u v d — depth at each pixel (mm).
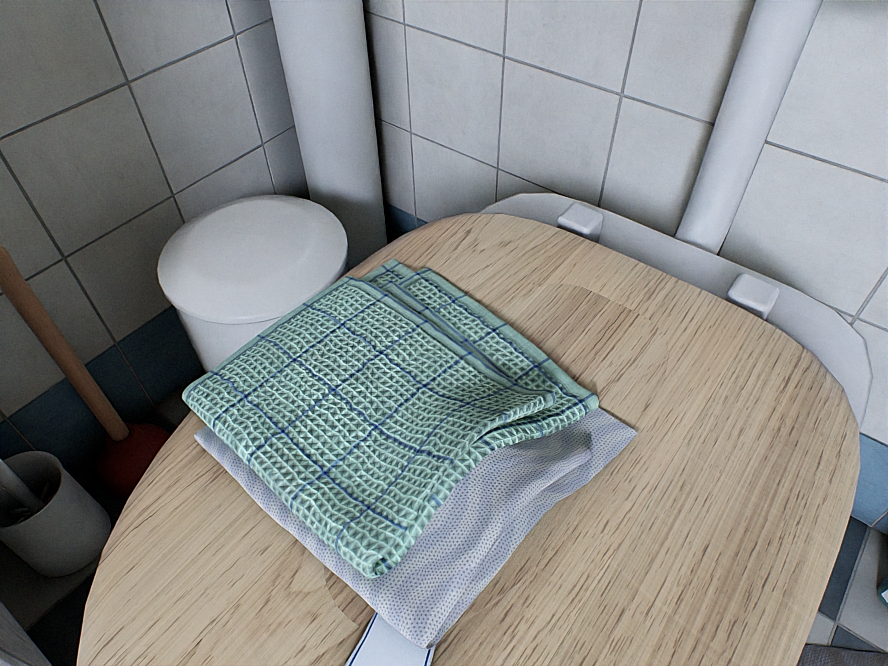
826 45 528
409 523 307
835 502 356
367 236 974
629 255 559
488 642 304
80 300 771
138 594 323
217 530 344
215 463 372
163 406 957
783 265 671
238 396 390
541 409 360
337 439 364
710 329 438
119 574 330
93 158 704
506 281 471
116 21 658
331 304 445
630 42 629
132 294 827
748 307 473
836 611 750
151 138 750
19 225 673
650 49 620
